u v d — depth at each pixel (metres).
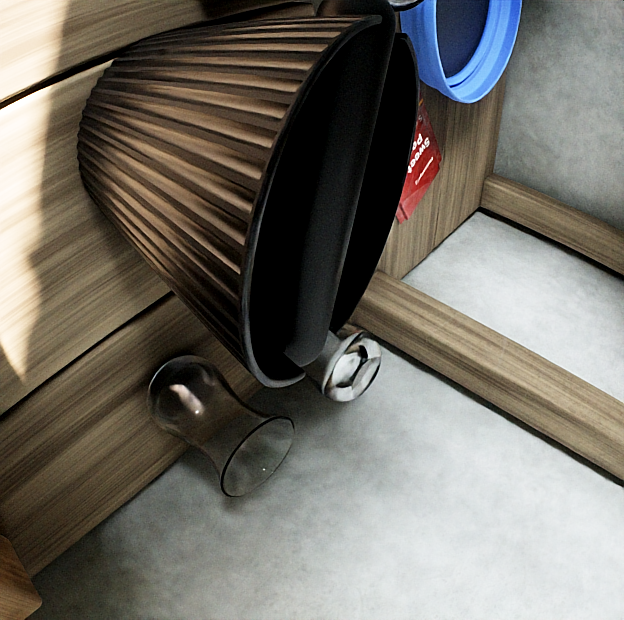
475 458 0.372
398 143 0.223
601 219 0.529
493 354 0.382
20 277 0.206
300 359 0.205
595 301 0.493
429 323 0.410
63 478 0.279
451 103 0.429
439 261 0.550
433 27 0.292
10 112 0.166
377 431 0.397
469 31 0.387
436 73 0.329
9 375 0.221
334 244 0.182
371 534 0.332
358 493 0.358
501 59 0.408
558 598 0.276
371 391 0.427
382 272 0.459
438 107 0.413
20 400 0.237
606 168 0.489
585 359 0.435
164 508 0.350
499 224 0.600
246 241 0.113
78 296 0.238
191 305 0.161
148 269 0.269
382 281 0.450
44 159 0.190
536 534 0.317
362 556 0.320
